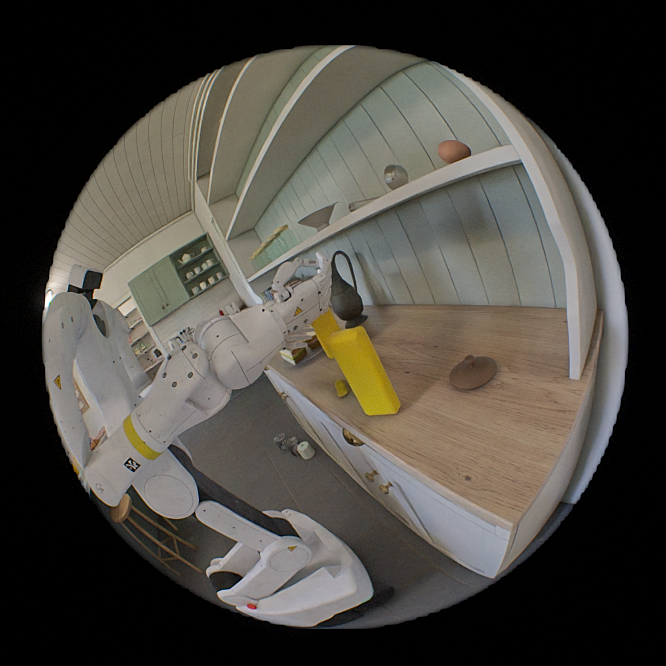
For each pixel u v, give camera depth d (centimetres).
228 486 190.1
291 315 43.5
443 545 70.1
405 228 72.8
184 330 370.0
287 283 147.0
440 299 77.9
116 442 30.4
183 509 49.1
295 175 99.2
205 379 36.1
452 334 61.1
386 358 67.0
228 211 165.7
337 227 61.9
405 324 79.3
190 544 126.8
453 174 31.0
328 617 52.2
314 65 48.8
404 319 82.9
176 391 33.1
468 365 44.1
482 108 31.0
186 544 124.2
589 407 41.6
